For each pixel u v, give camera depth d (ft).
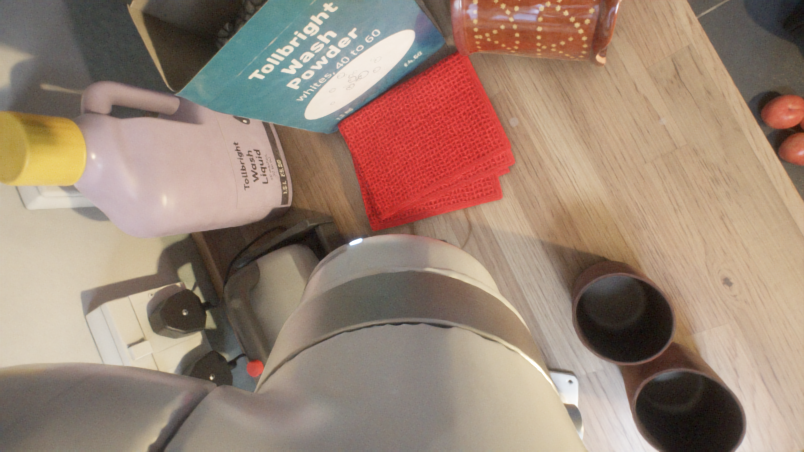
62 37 1.690
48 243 1.310
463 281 0.329
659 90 1.311
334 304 0.304
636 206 1.361
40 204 1.295
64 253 1.336
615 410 1.438
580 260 1.438
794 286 1.230
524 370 0.259
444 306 0.286
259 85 1.155
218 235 1.843
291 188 1.825
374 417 0.196
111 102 1.293
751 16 3.558
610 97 1.362
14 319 1.156
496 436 0.196
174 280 1.627
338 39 1.154
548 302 1.489
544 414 0.228
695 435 1.222
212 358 1.401
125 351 1.246
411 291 0.298
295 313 0.344
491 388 0.225
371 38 1.236
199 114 1.469
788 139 3.395
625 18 1.328
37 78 1.523
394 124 1.607
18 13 1.575
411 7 1.203
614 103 1.360
